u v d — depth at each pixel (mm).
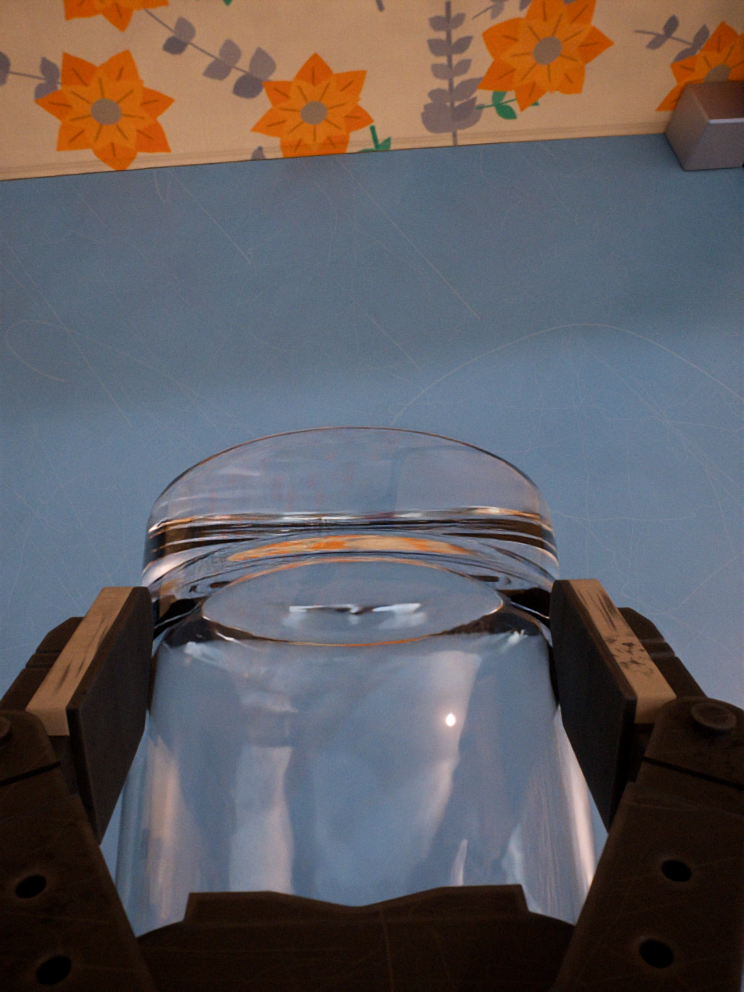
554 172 468
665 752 87
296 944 65
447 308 412
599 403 389
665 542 355
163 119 423
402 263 425
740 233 454
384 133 457
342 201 444
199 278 411
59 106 405
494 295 418
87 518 342
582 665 117
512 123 467
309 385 383
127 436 363
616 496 364
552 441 376
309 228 433
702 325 418
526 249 436
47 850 67
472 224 442
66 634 122
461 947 65
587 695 115
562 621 128
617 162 476
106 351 385
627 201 460
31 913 61
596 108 468
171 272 412
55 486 348
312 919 69
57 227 422
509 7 402
